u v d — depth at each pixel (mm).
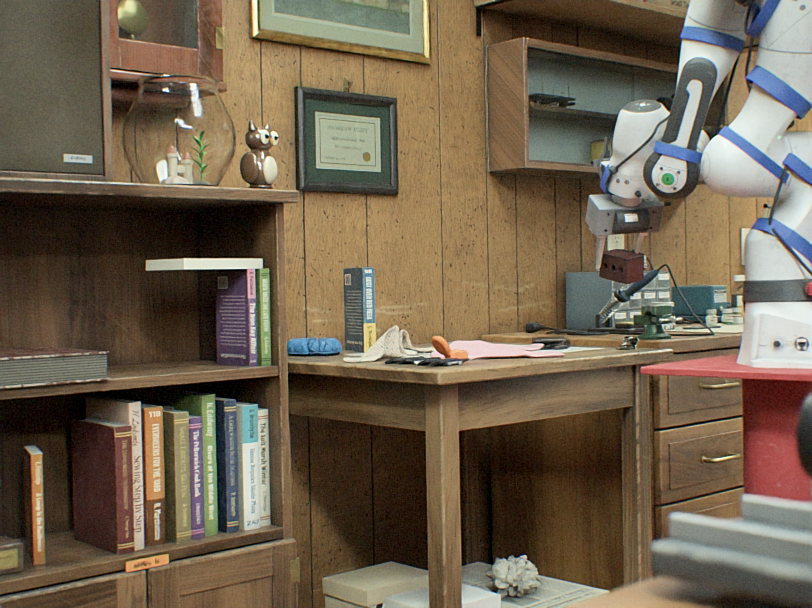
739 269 3539
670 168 2013
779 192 1843
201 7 2116
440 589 1893
